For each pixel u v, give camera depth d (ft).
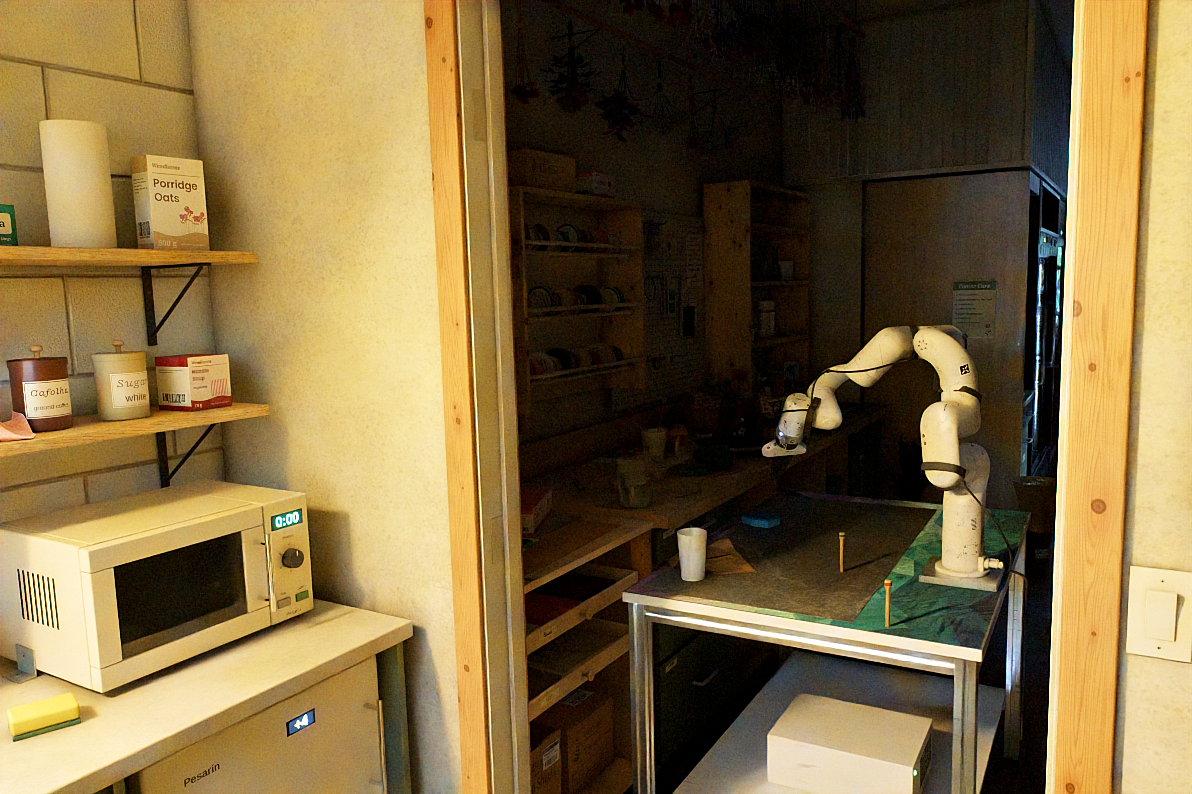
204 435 6.108
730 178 14.889
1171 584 3.652
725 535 8.579
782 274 15.585
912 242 15.967
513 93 8.804
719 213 13.689
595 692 8.441
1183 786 3.740
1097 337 3.663
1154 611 3.679
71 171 5.275
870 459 15.102
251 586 5.542
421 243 5.554
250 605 5.541
